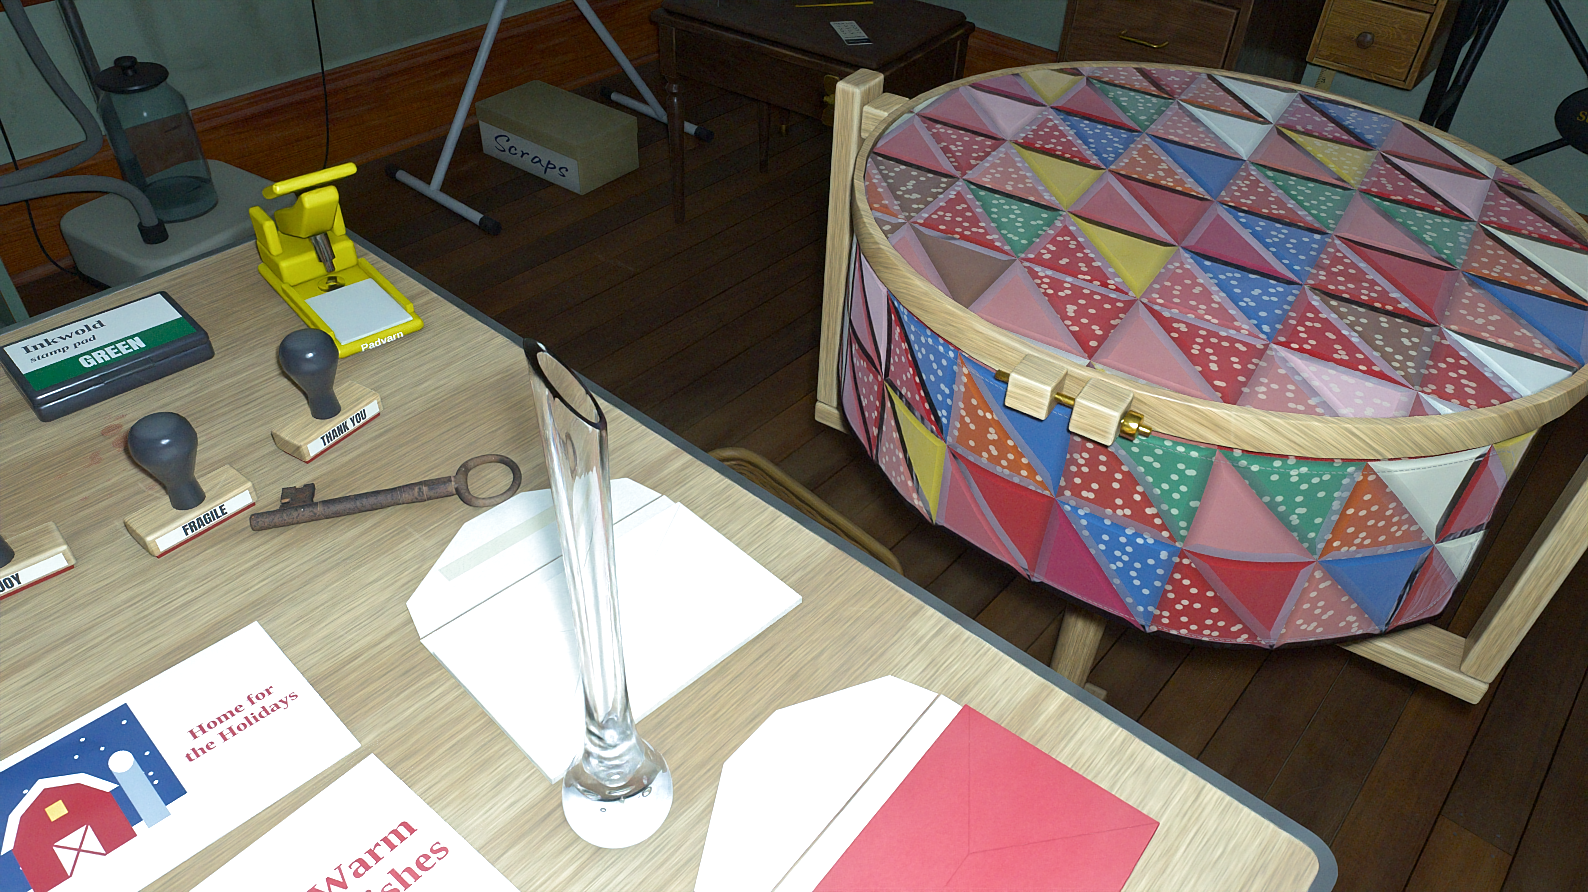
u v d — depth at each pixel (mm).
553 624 512
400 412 634
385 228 2260
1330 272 658
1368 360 587
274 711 473
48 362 627
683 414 1825
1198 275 650
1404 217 716
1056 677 503
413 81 2499
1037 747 474
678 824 440
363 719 473
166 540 536
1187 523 604
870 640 517
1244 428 549
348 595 527
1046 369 568
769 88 1984
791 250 2250
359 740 465
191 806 438
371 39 2398
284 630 509
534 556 549
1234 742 1364
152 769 450
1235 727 1381
